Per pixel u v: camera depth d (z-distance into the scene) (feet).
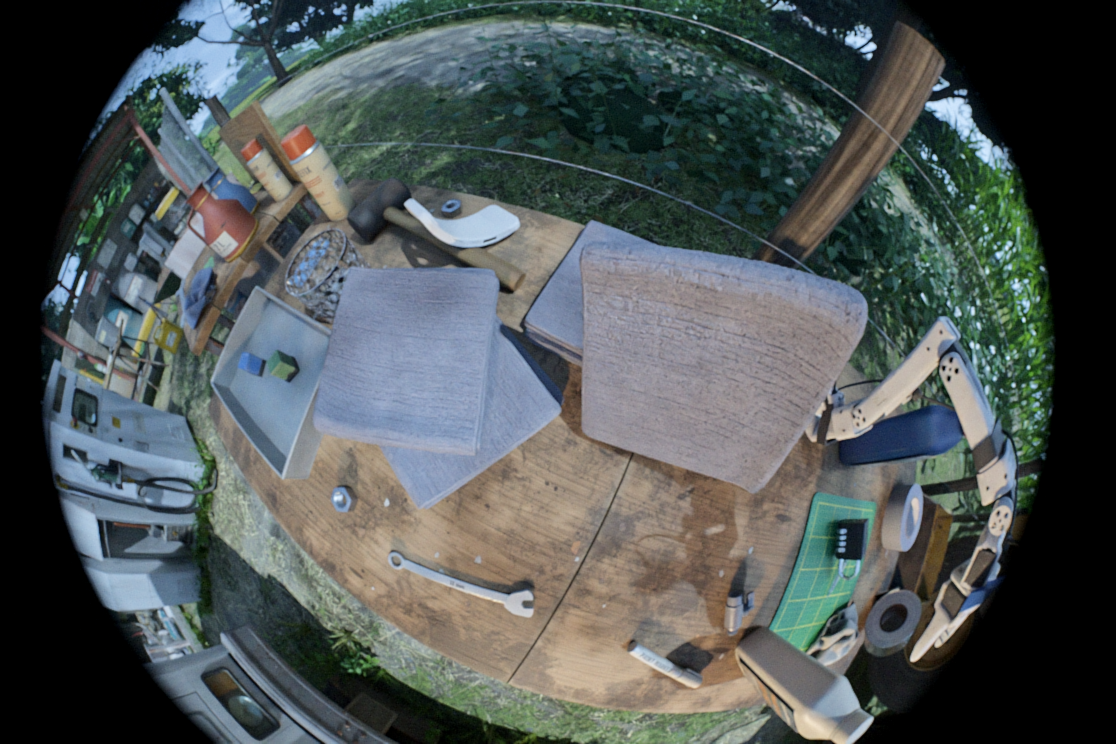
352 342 0.904
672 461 0.813
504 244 1.292
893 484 0.788
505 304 1.181
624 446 0.882
